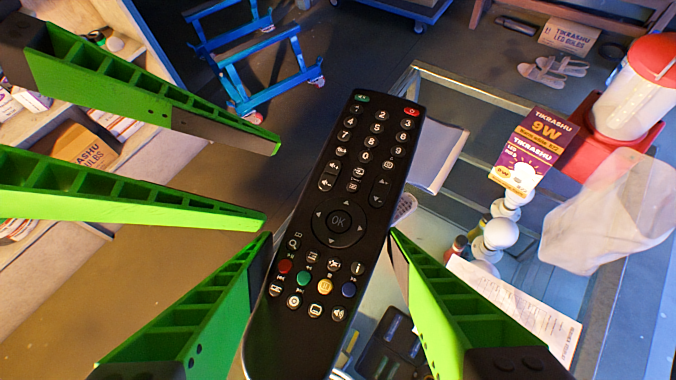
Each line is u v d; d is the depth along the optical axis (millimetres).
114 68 165
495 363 76
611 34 1998
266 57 2150
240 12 2429
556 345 430
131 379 74
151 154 1554
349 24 2259
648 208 1445
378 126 217
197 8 1788
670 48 386
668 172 1524
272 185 1652
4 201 124
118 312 1392
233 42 2256
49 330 1376
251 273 143
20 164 131
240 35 2090
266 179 1673
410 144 213
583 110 512
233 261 146
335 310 161
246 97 1713
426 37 2130
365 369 778
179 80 1788
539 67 1911
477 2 1991
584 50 1896
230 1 1828
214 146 1807
